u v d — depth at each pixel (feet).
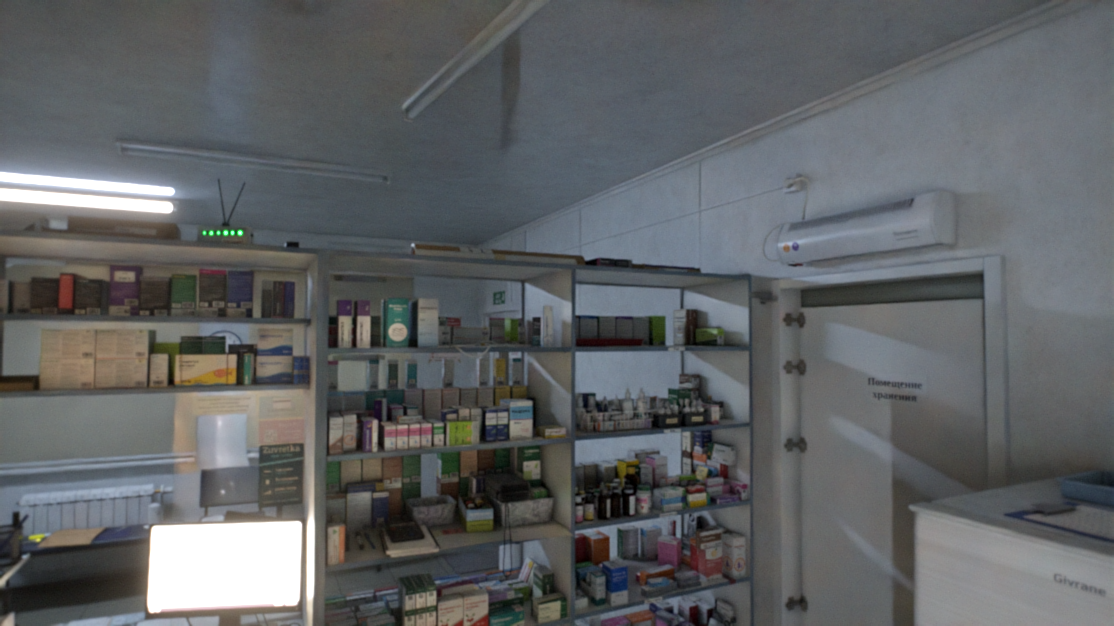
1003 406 5.455
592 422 6.871
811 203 7.566
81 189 12.054
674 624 7.743
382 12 5.461
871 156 6.819
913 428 6.527
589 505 6.836
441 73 6.604
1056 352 5.173
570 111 7.860
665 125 8.364
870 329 7.020
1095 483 4.565
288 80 6.917
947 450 6.194
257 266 6.574
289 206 13.638
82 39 5.937
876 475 6.912
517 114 7.973
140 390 5.571
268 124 8.358
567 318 6.796
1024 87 5.429
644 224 10.906
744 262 8.610
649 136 8.825
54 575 14.421
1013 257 5.491
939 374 6.286
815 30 5.747
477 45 5.941
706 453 8.364
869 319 7.034
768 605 8.069
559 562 6.859
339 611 6.276
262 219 15.157
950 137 6.024
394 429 5.884
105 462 15.029
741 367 7.937
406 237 17.860
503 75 6.782
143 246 5.123
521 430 6.525
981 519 3.804
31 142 9.109
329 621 5.914
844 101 7.111
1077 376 5.033
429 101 7.030
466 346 6.628
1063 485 4.323
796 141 7.798
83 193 12.345
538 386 7.474
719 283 8.353
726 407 8.179
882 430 6.857
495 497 6.808
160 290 5.760
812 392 7.748
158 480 15.416
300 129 8.561
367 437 5.765
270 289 6.166
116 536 13.757
